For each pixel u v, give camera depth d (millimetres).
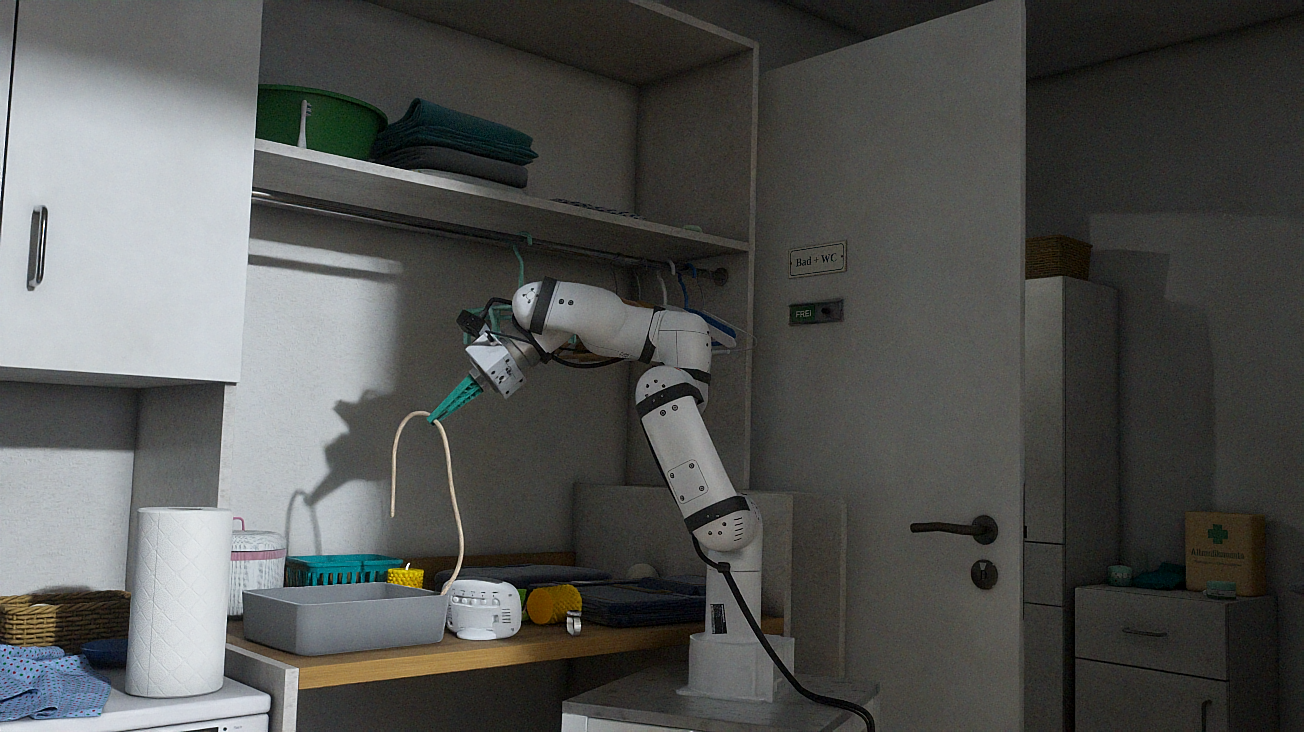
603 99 2680
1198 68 3289
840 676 2175
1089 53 3434
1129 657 2972
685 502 1569
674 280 2603
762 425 2472
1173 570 3215
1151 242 3351
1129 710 2961
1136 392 3349
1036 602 3176
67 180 1531
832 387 2337
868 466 2254
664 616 1945
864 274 2299
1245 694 2859
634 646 1844
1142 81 3410
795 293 2432
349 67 2250
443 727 2326
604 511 2484
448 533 2353
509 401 2468
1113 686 2997
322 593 1771
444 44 2397
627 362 2695
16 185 1490
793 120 2475
